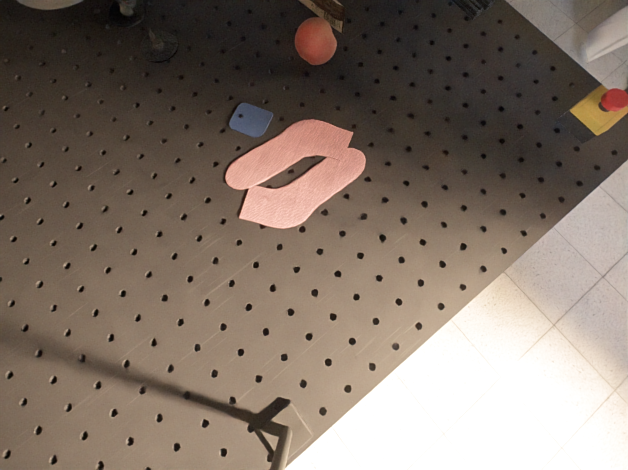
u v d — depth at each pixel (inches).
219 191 22.03
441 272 20.81
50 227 21.31
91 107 23.54
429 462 42.65
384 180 22.34
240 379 19.14
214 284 20.49
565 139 23.25
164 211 21.65
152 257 20.88
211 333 19.77
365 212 21.76
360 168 22.39
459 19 25.80
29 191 21.91
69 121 23.24
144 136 23.00
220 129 23.27
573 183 22.41
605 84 57.31
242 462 18.09
